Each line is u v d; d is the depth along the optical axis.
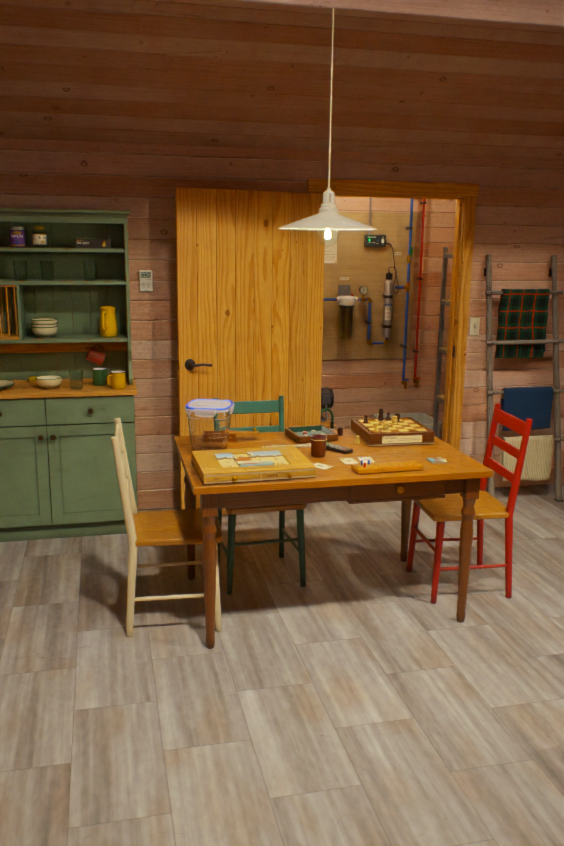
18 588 3.898
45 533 4.529
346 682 3.109
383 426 3.812
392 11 3.278
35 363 4.673
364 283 6.378
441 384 6.755
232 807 2.419
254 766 2.608
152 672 3.162
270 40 3.871
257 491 3.242
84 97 4.124
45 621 3.569
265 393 4.875
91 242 4.443
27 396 4.287
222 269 4.580
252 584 3.977
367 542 4.549
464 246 5.108
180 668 3.194
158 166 4.590
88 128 4.366
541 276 5.296
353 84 4.238
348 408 6.613
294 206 4.695
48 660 3.242
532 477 5.261
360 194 4.894
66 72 3.938
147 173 4.585
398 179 4.926
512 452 3.791
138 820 2.360
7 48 3.749
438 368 6.139
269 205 4.624
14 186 4.441
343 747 2.711
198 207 4.440
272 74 4.101
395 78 4.226
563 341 5.244
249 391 4.824
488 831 2.334
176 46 3.846
